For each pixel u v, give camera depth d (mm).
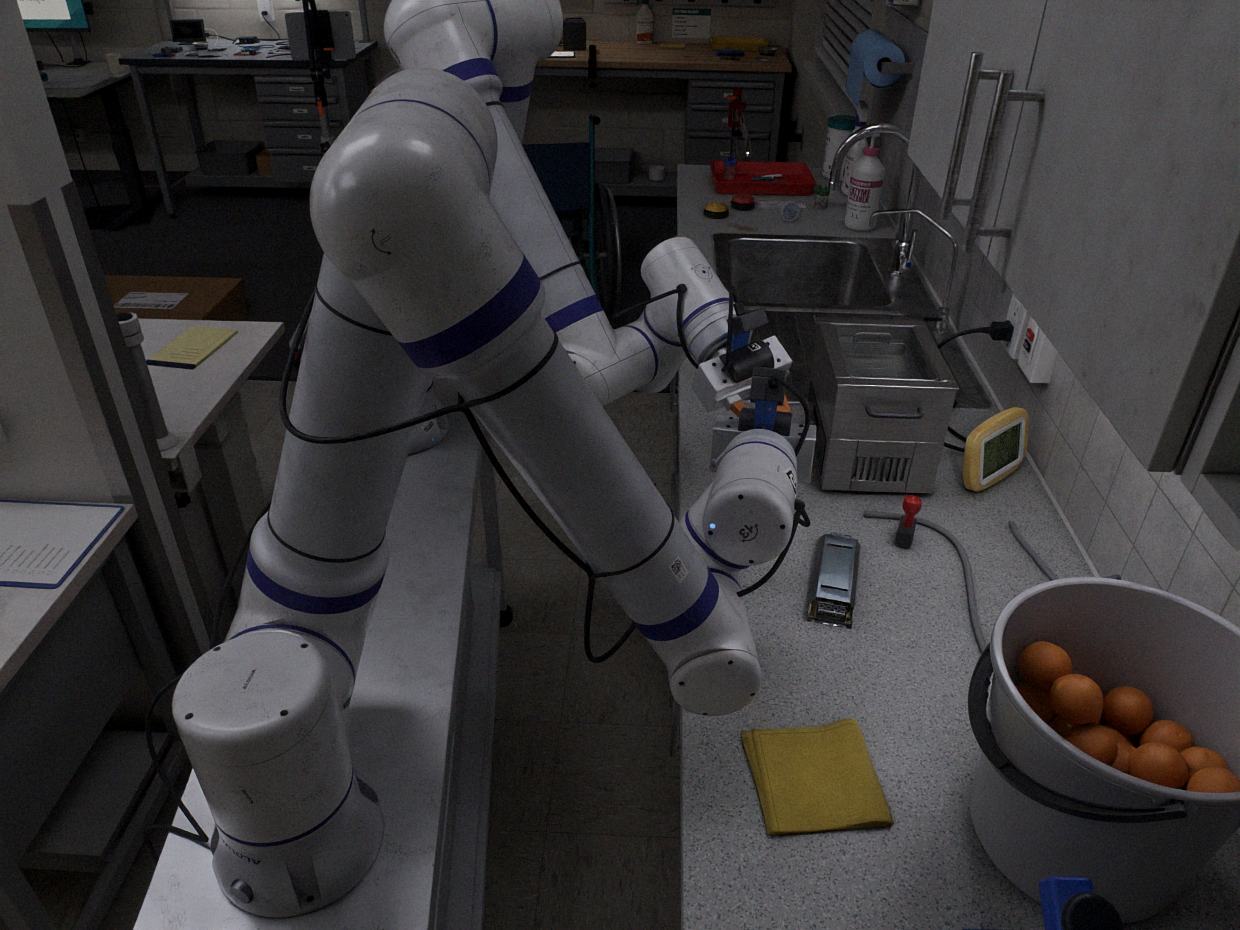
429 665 1362
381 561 1085
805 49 4418
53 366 1531
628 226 5164
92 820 1791
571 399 797
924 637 1232
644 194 5230
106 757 1916
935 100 1161
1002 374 1742
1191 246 586
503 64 1453
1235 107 543
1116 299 683
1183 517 1125
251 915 1037
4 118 1308
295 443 953
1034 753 828
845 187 2794
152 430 1739
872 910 912
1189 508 1113
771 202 2735
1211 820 769
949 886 934
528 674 2372
